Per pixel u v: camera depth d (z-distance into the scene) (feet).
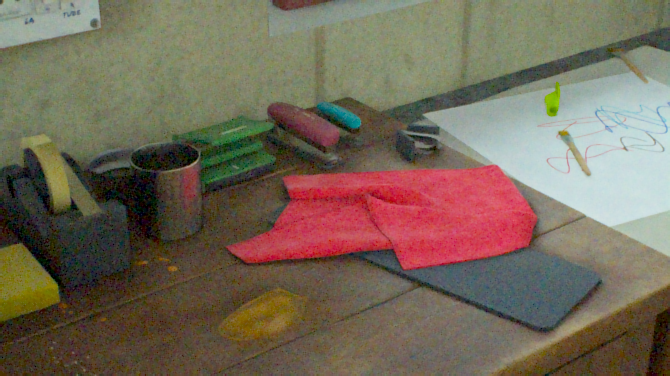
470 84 5.418
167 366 3.028
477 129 4.892
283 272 3.496
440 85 5.282
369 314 3.277
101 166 4.063
